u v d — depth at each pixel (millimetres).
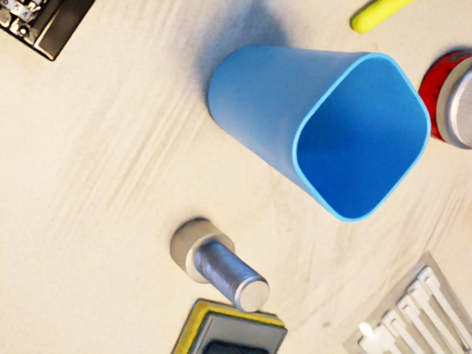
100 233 357
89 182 345
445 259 507
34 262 344
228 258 353
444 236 498
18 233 335
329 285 455
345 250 451
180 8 338
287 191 411
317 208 427
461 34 440
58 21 295
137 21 330
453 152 473
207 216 388
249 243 409
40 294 351
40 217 338
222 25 353
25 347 357
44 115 322
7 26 286
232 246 377
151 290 385
